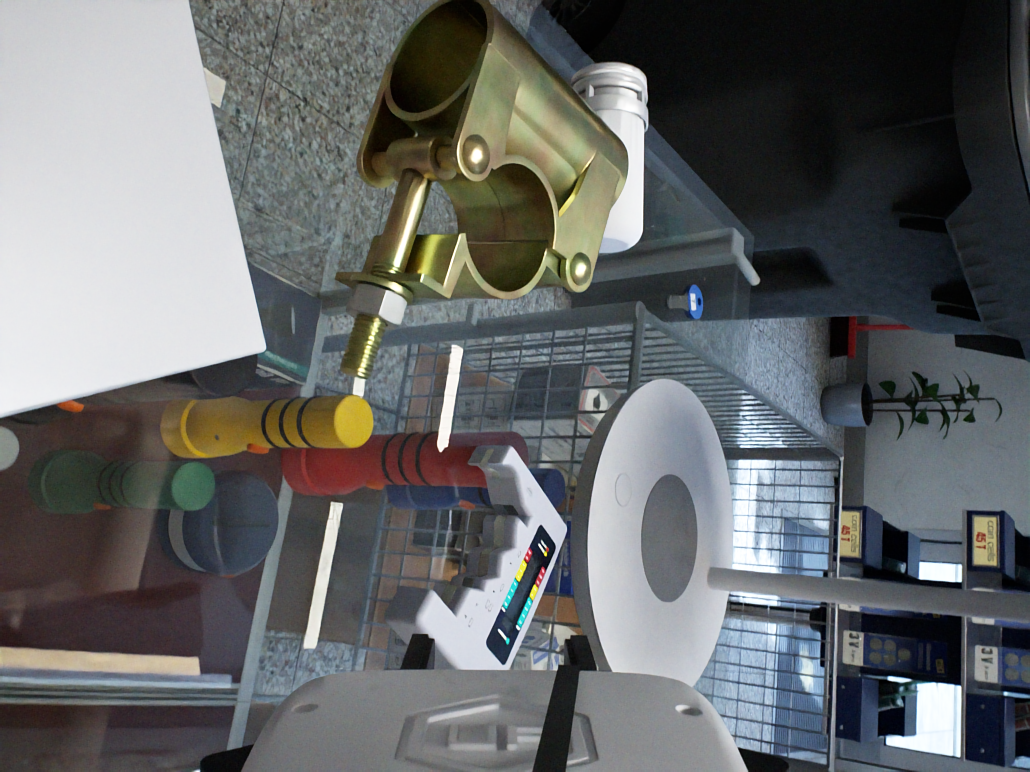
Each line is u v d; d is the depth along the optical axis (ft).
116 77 0.847
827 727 4.856
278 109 5.009
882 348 13.370
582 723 0.606
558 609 4.097
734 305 6.406
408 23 5.921
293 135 5.086
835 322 12.889
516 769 0.526
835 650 4.217
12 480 2.340
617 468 1.580
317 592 4.437
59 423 2.447
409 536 3.323
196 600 2.759
